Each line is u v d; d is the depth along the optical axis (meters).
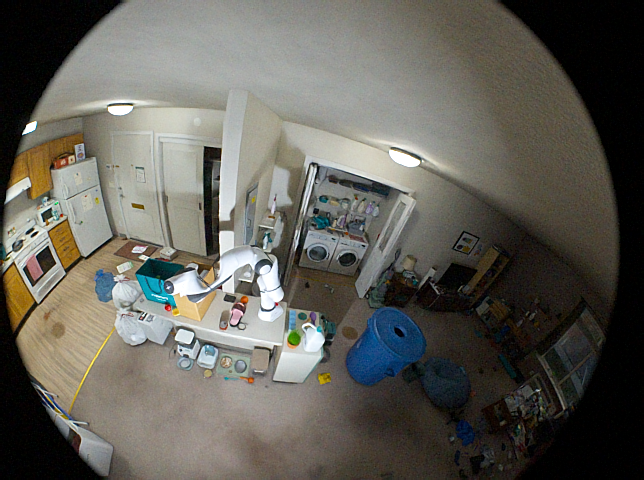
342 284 3.472
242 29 0.210
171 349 1.632
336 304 2.988
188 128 1.906
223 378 1.598
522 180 0.446
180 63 0.363
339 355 2.201
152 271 1.234
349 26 0.171
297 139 2.086
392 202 3.097
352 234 3.524
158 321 1.524
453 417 1.500
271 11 0.155
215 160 2.428
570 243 0.571
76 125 1.322
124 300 1.583
